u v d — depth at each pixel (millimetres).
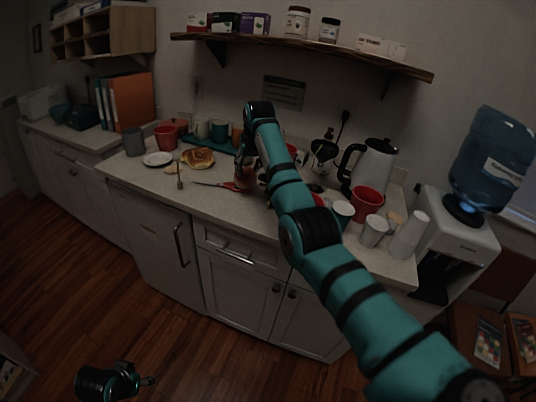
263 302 893
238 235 705
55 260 1333
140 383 374
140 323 1160
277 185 420
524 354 654
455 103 723
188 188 769
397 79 773
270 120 475
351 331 241
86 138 1015
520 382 728
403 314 218
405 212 819
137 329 1127
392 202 863
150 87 1134
